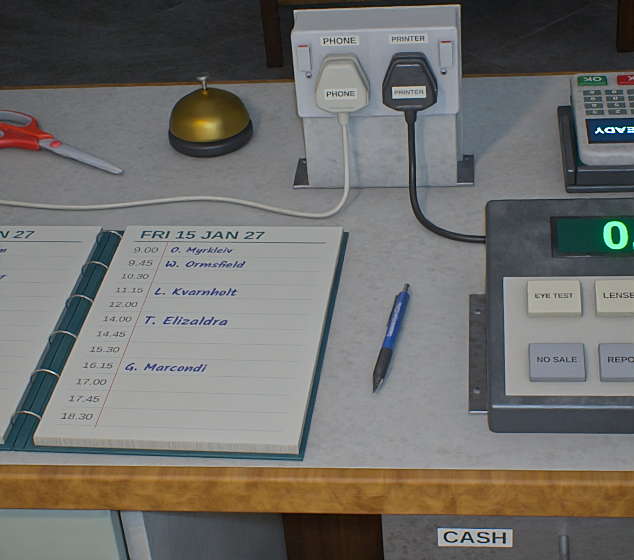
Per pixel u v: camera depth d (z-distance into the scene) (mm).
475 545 1032
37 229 1263
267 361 1071
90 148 1405
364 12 1231
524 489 958
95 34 3904
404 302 1125
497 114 1395
